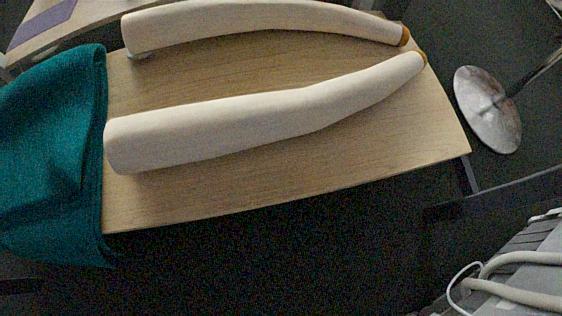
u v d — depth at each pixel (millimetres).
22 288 363
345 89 328
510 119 599
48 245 296
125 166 285
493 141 574
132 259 480
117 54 431
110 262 474
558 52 316
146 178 348
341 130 378
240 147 317
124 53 431
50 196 298
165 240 497
